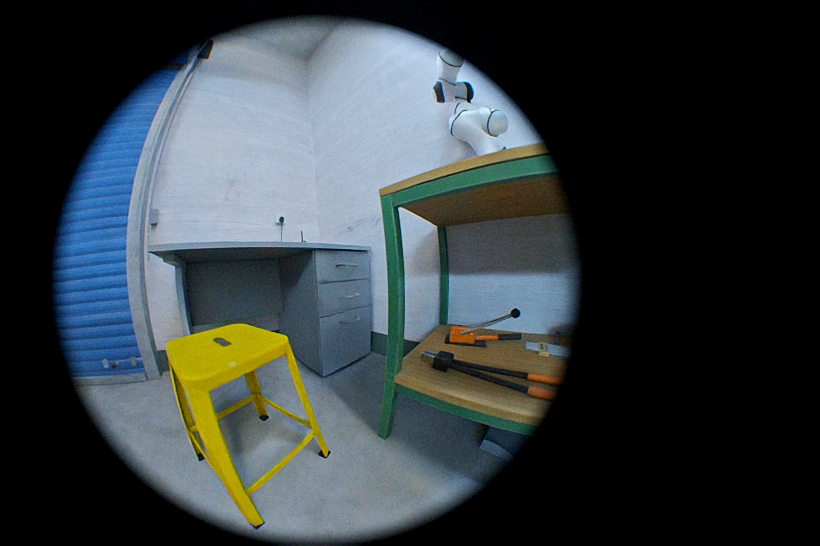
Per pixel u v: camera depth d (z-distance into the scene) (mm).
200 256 703
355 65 859
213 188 1035
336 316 915
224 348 312
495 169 186
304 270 928
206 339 357
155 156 721
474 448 270
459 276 682
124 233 656
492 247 535
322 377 908
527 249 400
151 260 819
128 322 667
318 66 1239
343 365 955
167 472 226
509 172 165
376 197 1036
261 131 1202
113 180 549
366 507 206
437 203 431
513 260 459
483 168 205
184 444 366
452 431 379
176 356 255
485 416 208
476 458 232
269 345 333
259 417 580
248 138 1144
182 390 342
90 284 511
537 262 366
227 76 901
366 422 541
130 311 682
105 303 580
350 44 791
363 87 886
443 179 280
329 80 1157
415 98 626
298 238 1459
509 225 453
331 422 564
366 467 340
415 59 484
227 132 1032
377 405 630
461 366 344
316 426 391
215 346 320
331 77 1124
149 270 813
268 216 1298
